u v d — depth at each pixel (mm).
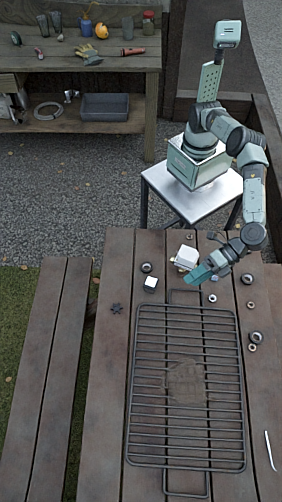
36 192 2579
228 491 953
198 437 1023
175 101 2839
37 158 2778
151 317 1237
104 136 2934
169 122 3039
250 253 1398
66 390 1397
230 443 1021
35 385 1407
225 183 1582
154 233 1460
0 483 1214
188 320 1231
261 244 851
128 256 1395
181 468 975
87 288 1653
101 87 2782
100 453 1008
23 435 1300
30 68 2030
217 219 2433
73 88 2784
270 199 2379
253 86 3390
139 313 1258
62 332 1533
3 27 2290
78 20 2195
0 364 1875
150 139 2536
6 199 2542
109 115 2501
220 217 2443
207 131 1191
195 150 1331
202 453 1007
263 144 945
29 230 2383
